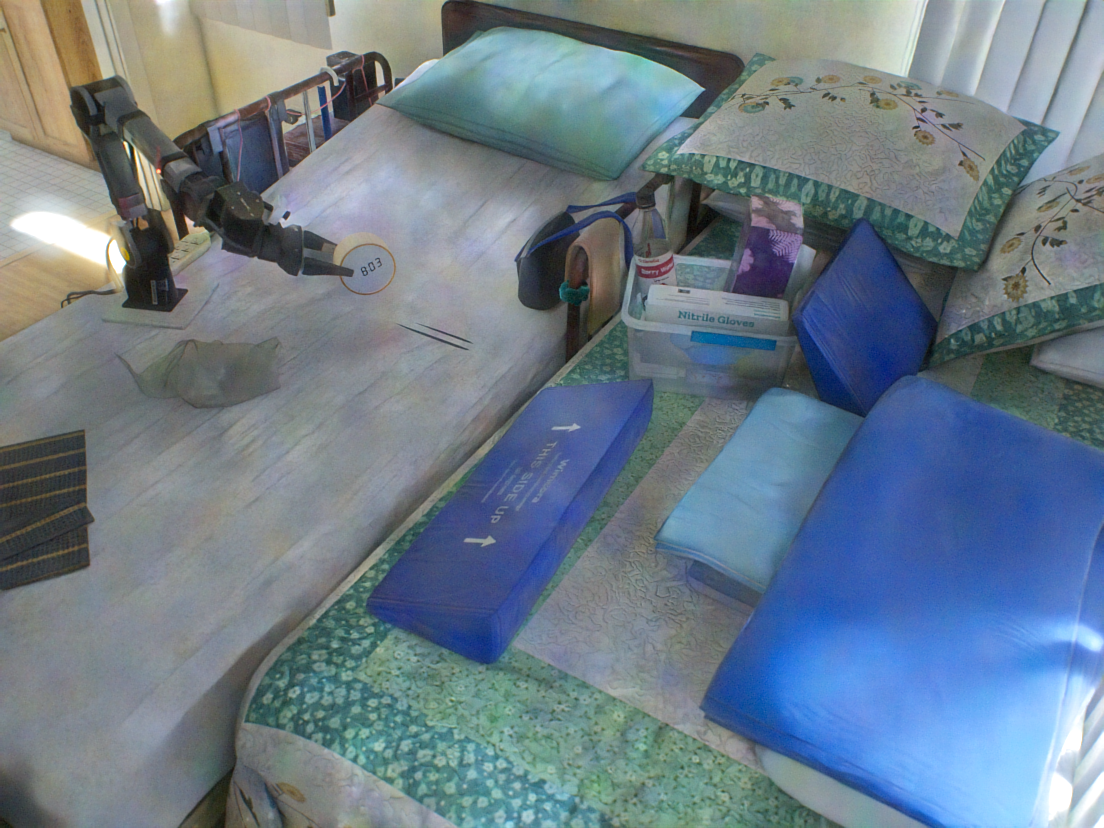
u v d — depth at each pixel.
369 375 1.692
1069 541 1.185
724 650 1.213
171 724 1.155
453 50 2.498
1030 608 1.084
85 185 3.657
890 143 1.773
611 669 1.184
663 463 1.492
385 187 2.190
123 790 1.093
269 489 1.450
